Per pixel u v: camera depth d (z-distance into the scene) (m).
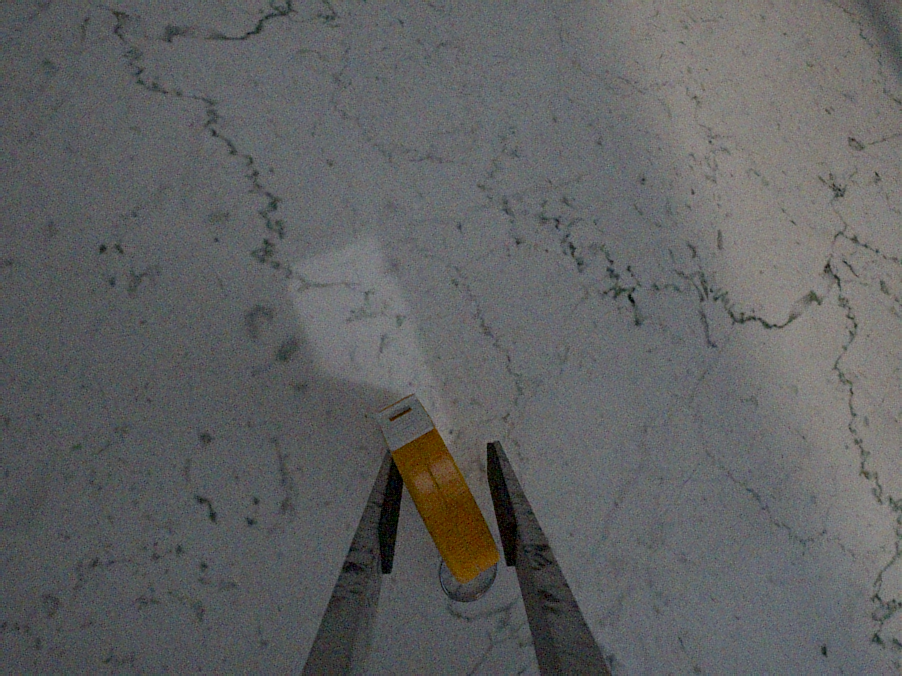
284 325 0.127
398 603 0.118
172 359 0.119
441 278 0.139
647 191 0.161
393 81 0.149
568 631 0.054
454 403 0.132
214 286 0.125
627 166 0.161
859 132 0.188
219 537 0.113
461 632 0.120
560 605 0.058
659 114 0.169
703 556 0.137
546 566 0.065
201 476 0.115
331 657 0.052
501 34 0.162
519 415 0.135
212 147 0.133
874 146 0.188
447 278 0.139
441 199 0.144
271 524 0.116
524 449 0.133
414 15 0.156
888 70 0.199
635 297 0.151
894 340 0.169
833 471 0.152
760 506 0.145
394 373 0.130
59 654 0.102
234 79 0.138
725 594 0.136
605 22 0.173
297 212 0.134
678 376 0.148
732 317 0.157
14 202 0.119
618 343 0.146
